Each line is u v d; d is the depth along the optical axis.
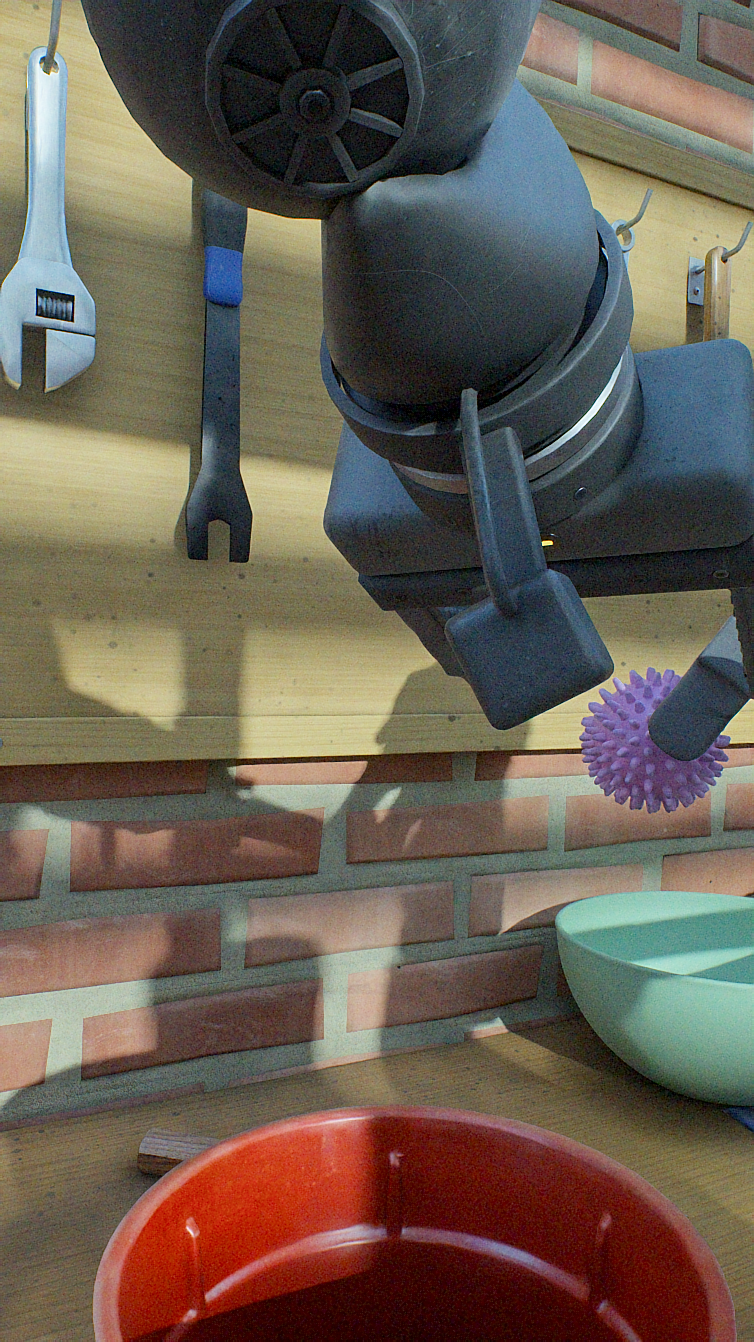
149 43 0.131
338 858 0.728
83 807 0.639
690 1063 0.638
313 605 0.686
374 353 0.174
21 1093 0.629
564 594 0.173
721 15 0.876
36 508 0.596
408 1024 0.765
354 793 0.731
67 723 0.607
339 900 0.728
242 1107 0.657
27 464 0.593
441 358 0.174
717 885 0.915
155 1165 0.563
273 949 0.704
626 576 0.256
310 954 0.719
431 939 0.768
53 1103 0.638
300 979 0.719
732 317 0.865
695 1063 0.636
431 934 0.768
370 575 0.277
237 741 0.659
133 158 0.615
